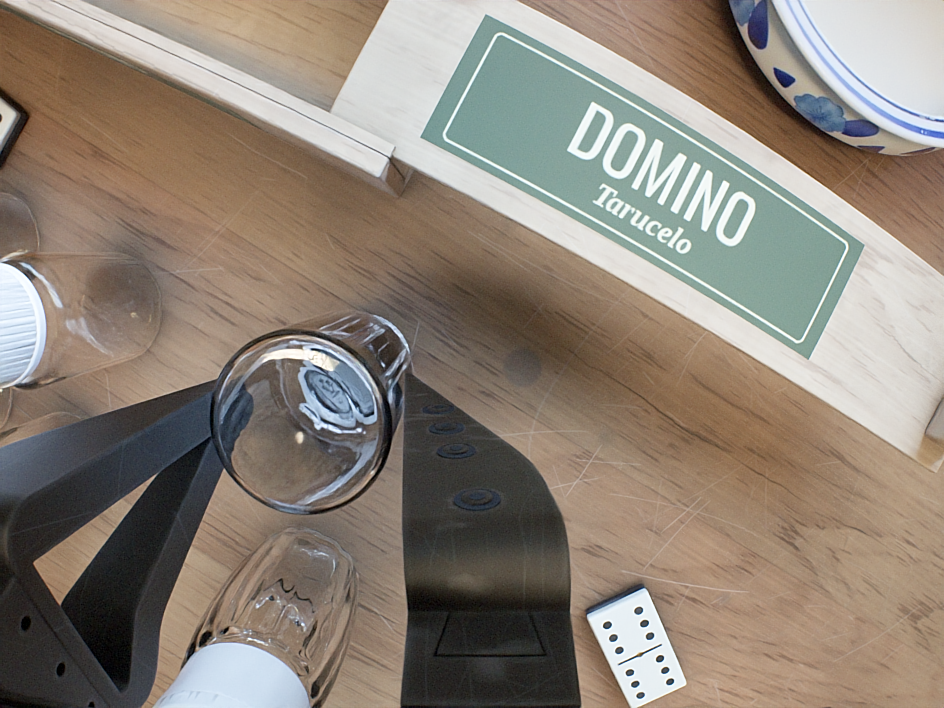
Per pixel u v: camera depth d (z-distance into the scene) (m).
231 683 0.129
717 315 0.157
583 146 0.151
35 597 0.075
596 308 0.203
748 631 0.221
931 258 0.198
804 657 0.223
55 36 0.191
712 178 0.151
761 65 0.171
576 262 0.201
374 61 0.149
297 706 0.139
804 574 0.217
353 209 0.200
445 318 0.205
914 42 0.179
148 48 0.145
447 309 0.204
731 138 0.150
